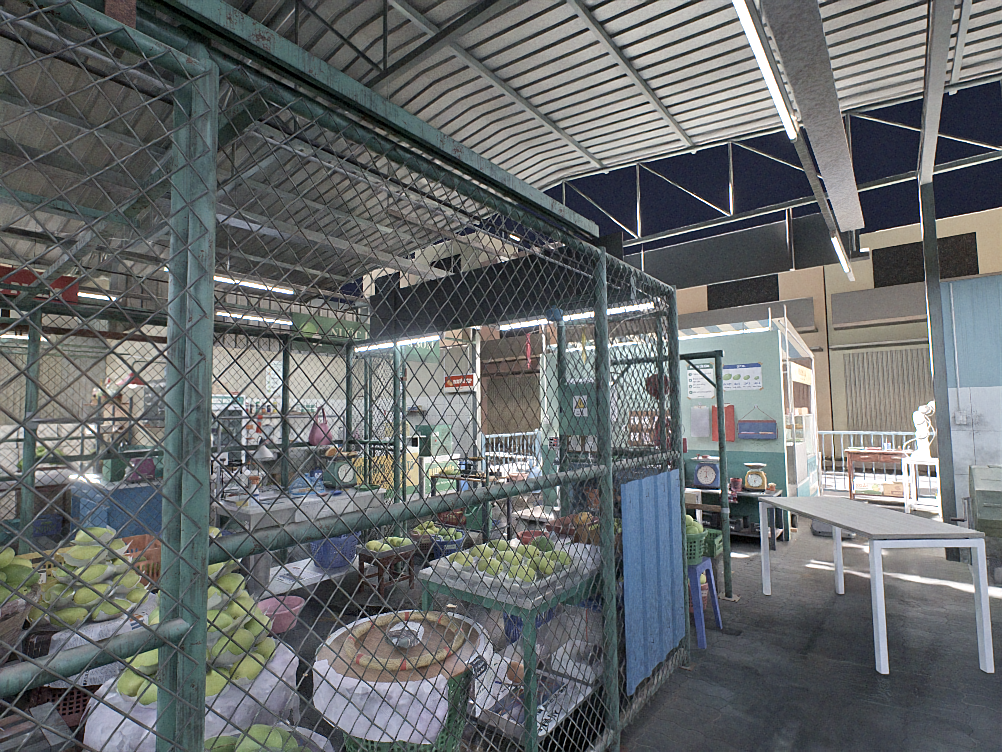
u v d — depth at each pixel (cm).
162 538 87.4
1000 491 397.9
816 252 557.4
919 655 287.0
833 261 547.1
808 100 305.5
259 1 434.8
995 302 450.7
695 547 314.6
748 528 545.8
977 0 393.6
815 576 425.1
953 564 452.1
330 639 181.4
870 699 244.4
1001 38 429.9
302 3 417.1
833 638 309.8
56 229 782.9
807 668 274.5
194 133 88.3
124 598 264.2
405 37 479.3
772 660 283.8
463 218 861.9
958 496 460.7
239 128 118.1
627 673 215.9
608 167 707.3
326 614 358.9
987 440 450.2
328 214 820.0
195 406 84.6
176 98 92.4
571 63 501.5
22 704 250.7
